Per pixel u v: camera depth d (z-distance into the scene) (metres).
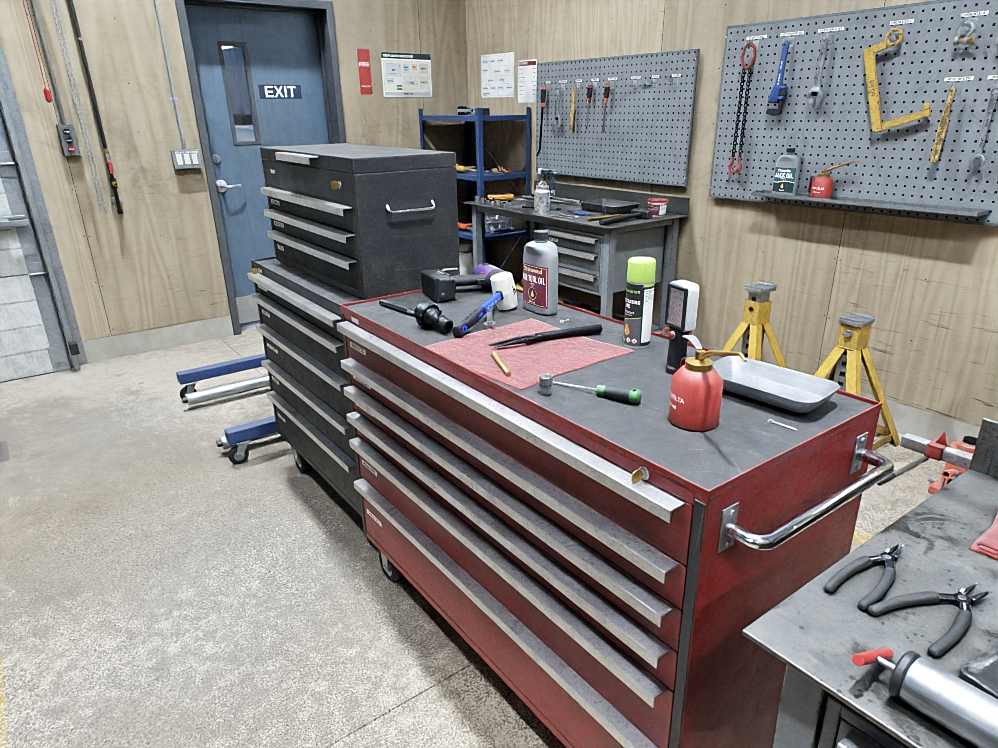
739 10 3.472
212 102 4.524
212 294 4.724
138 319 4.492
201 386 4.000
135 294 4.438
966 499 1.135
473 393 1.479
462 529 1.662
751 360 1.434
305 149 2.432
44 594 2.312
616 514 1.205
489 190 5.524
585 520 1.227
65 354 4.249
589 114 4.399
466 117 4.750
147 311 4.510
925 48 2.832
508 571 1.511
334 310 2.161
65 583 2.362
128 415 3.638
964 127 2.785
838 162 3.210
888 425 3.155
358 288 2.185
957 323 3.004
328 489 2.902
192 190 4.459
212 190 4.519
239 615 2.194
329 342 2.174
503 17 4.907
